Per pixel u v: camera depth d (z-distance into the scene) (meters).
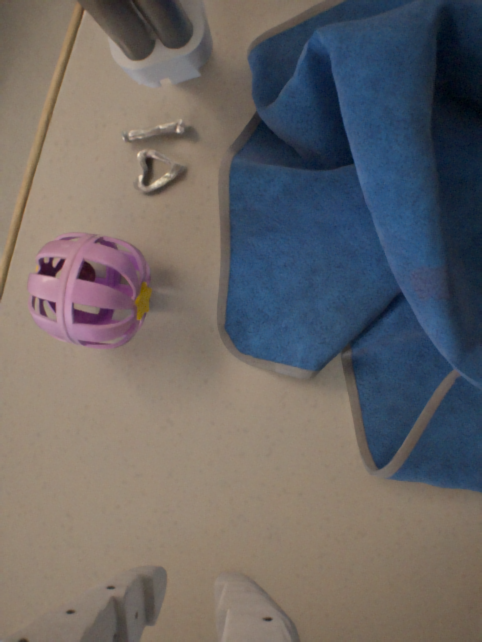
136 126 0.219
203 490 0.231
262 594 0.092
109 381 0.231
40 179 0.227
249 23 0.209
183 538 0.234
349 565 0.225
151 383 0.229
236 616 0.084
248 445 0.226
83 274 0.211
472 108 0.198
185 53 0.172
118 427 0.233
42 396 0.236
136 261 0.216
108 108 0.220
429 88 0.159
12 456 0.242
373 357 0.213
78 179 0.225
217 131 0.215
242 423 0.225
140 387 0.230
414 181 0.165
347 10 0.201
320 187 0.184
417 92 0.158
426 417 0.208
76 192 0.225
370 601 0.226
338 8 0.201
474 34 0.163
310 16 0.202
